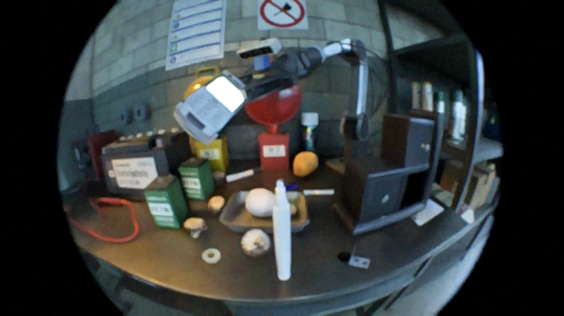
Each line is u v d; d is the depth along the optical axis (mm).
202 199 419
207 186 439
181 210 326
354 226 280
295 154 784
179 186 336
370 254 228
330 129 760
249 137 750
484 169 491
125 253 192
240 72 666
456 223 214
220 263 231
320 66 675
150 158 363
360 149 554
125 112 608
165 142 396
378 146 798
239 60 649
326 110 734
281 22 601
